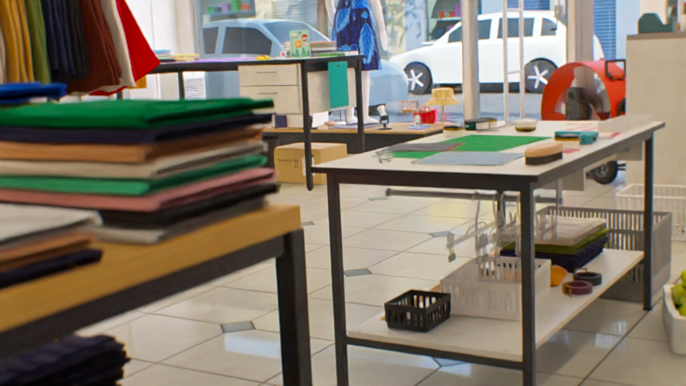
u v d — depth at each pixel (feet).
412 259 13.319
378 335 7.908
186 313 11.141
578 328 9.911
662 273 11.258
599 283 9.073
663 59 14.455
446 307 8.194
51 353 4.003
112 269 3.034
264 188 3.819
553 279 9.164
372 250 13.998
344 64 20.389
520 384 8.415
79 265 2.987
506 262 9.066
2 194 3.627
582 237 9.876
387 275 12.502
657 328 9.794
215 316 10.964
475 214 16.415
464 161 7.628
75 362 4.011
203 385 8.753
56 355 3.974
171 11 30.888
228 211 3.681
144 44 12.699
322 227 15.891
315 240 14.888
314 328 10.331
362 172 7.598
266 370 9.075
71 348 4.057
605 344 9.369
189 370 9.176
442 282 8.337
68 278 2.878
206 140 3.538
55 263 2.864
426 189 19.321
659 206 14.727
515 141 8.928
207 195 3.531
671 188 14.721
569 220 10.427
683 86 14.370
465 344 7.563
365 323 8.243
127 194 3.371
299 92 19.495
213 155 3.526
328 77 20.318
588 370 8.681
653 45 14.497
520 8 21.365
